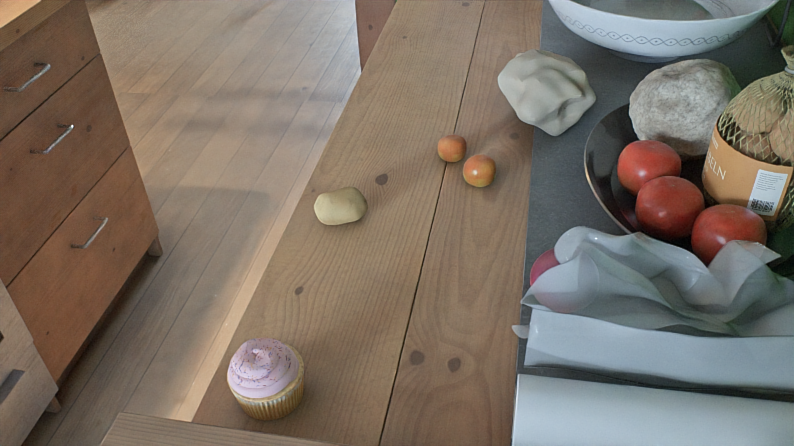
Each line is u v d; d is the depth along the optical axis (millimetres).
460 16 1190
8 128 1471
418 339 630
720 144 679
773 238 698
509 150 862
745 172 658
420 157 859
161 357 1873
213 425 533
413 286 684
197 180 2518
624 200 758
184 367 1842
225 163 2596
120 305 2035
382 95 985
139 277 2127
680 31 884
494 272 694
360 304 668
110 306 2013
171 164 2609
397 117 936
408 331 638
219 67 3229
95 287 1831
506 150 862
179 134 2776
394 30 1157
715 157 690
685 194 675
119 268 1937
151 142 2739
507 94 896
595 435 490
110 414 1733
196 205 2401
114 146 1867
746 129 690
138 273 2141
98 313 1853
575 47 1071
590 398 499
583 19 939
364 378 599
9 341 1490
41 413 1621
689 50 925
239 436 523
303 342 634
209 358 1863
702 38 899
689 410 487
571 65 875
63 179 1667
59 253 1674
